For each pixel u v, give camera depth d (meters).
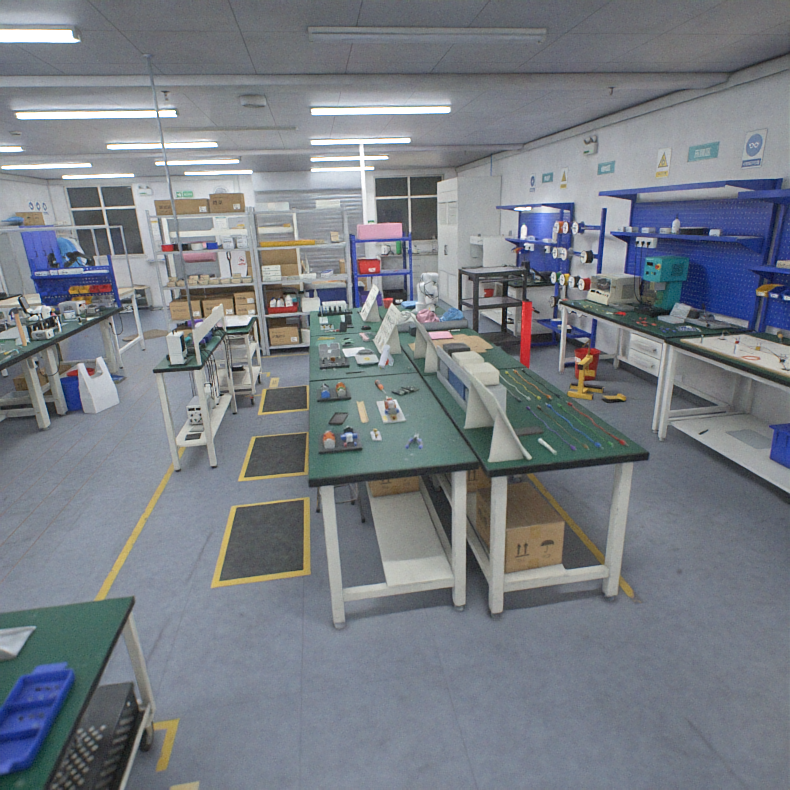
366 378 3.274
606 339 6.162
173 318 6.778
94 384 5.144
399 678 2.080
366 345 4.101
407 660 2.162
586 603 2.432
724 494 3.286
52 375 4.697
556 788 1.663
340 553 2.864
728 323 4.072
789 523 2.967
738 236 3.951
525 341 4.526
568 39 3.079
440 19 2.675
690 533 2.914
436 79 3.730
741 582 2.525
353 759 1.777
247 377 5.428
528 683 2.035
